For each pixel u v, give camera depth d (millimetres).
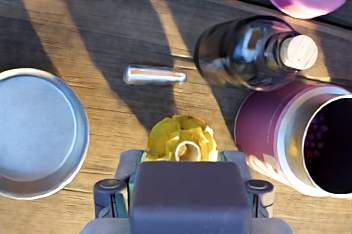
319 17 351
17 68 278
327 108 335
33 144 286
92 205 307
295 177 286
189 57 318
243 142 321
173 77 304
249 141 312
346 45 360
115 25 297
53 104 287
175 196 140
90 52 294
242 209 136
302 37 233
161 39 309
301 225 366
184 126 300
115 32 298
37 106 283
